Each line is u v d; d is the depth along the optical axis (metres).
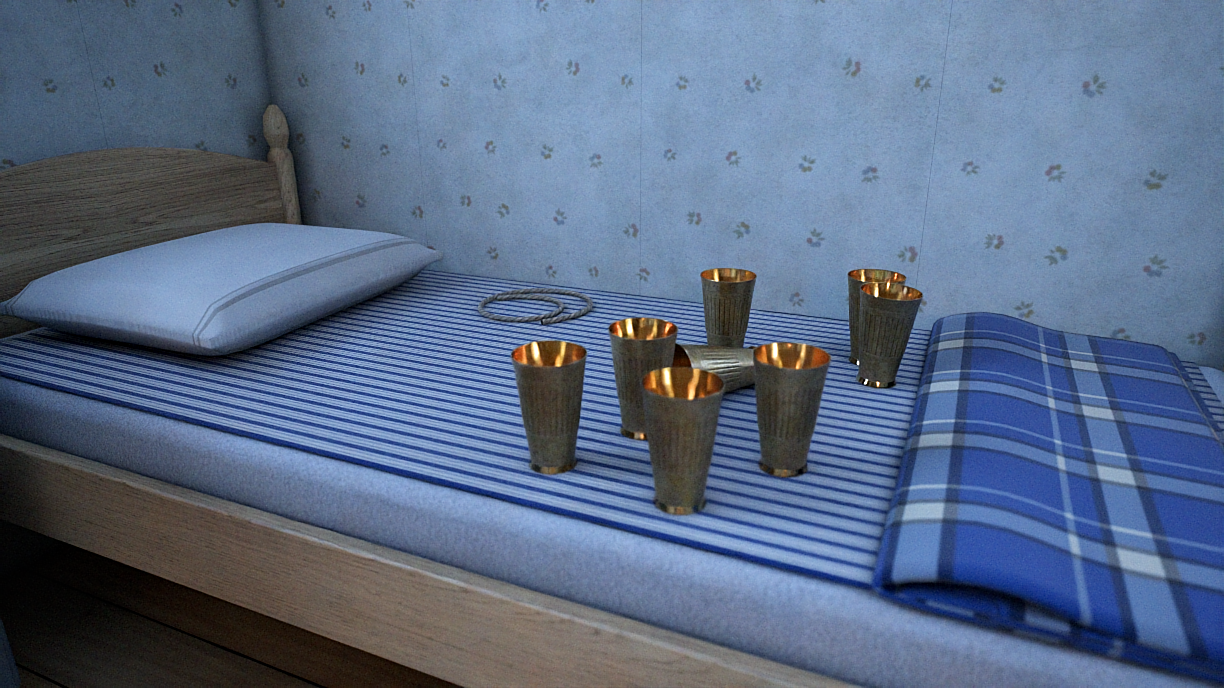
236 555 0.975
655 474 0.797
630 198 1.581
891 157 1.358
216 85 1.746
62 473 1.086
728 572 0.727
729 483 0.856
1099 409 0.988
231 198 1.738
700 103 1.465
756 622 0.722
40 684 1.209
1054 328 1.335
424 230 1.817
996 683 0.643
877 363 1.089
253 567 0.968
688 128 1.488
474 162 1.705
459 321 1.396
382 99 1.753
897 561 0.682
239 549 0.969
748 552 0.736
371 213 1.865
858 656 0.689
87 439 1.088
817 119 1.388
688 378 0.816
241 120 1.816
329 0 1.730
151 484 1.022
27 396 1.127
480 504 0.834
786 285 1.504
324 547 0.899
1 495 1.177
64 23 1.446
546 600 0.799
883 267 1.420
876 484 0.854
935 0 1.259
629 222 1.598
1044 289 1.323
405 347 1.270
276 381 1.136
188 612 1.366
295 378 1.147
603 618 0.773
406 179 1.793
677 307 1.467
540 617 0.792
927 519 0.735
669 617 0.762
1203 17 1.130
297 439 0.960
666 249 1.583
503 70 1.610
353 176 1.854
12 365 1.200
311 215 1.945
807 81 1.376
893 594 0.667
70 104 1.474
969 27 1.251
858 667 0.692
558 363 0.898
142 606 1.382
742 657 0.722
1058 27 1.204
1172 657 0.587
